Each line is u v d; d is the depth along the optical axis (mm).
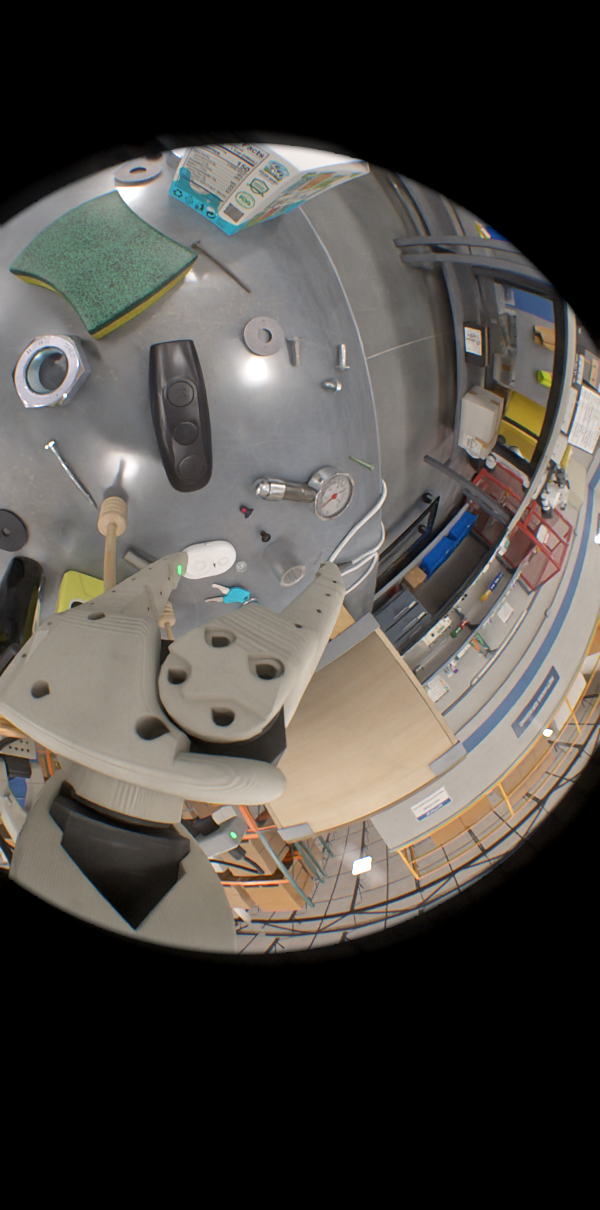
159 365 91
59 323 56
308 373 140
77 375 74
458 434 989
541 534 1199
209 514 195
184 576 218
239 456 170
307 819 242
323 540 292
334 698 392
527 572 1572
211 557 213
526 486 1071
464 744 1156
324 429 181
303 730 381
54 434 100
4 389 62
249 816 1730
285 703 51
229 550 217
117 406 110
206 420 123
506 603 1686
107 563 108
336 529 289
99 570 182
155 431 120
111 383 99
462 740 1207
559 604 1001
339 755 315
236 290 82
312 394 154
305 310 102
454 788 836
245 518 204
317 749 343
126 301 55
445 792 873
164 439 121
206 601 273
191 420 117
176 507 177
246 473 183
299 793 293
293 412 160
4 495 101
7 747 80
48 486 118
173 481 145
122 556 178
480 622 1754
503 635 1542
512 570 1728
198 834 75
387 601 2714
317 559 317
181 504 177
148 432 130
